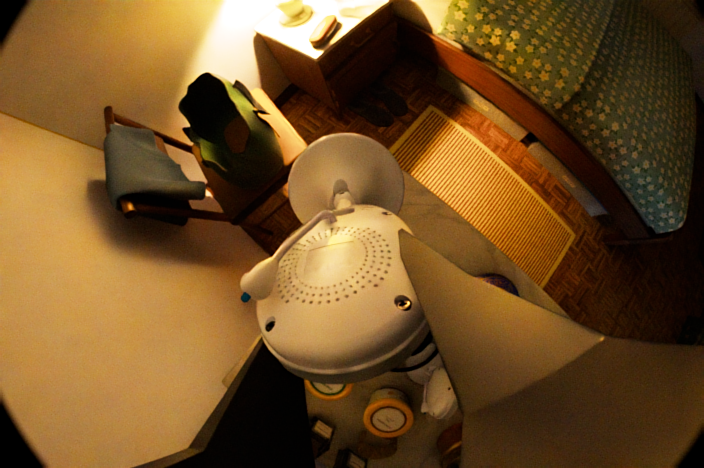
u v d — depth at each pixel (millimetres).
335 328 59
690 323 807
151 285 445
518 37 646
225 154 852
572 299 1080
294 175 146
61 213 315
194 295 547
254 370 70
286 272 78
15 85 190
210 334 481
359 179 139
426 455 317
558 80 643
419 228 358
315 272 73
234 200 834
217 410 58
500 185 1183
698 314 843
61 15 204
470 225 351
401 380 338
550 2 636
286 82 1249
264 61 1016
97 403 163
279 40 781
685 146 527
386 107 1291
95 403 160
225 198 839
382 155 142
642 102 579
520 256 1138
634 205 749
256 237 1256
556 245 1117
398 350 59
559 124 823
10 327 102
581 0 621
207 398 330
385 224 90
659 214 608
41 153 317
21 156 242
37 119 316
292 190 150
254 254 1078
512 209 1165
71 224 329
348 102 1153
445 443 292
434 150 1236
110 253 395
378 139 1278
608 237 1042
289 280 74
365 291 65
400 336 59
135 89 599
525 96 849
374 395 324
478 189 1194
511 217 1162
